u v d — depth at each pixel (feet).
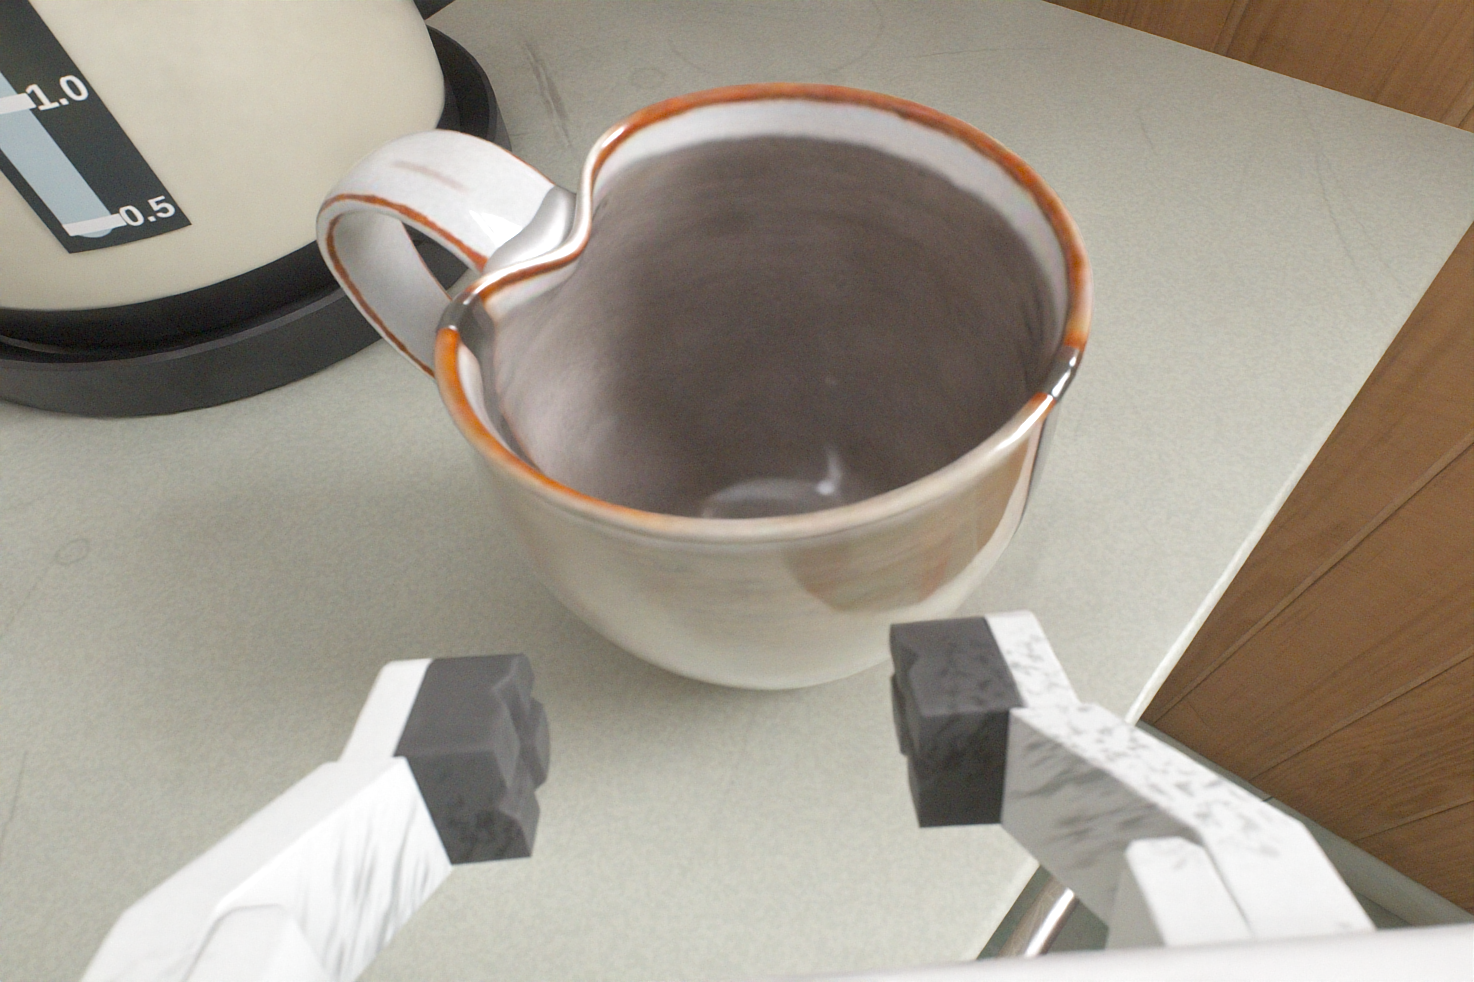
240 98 0.688
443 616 0.706
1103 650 0.663
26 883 0.613
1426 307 1.533
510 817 0.311
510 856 0.322
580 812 0.620
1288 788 2.955
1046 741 0.278
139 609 0.723
